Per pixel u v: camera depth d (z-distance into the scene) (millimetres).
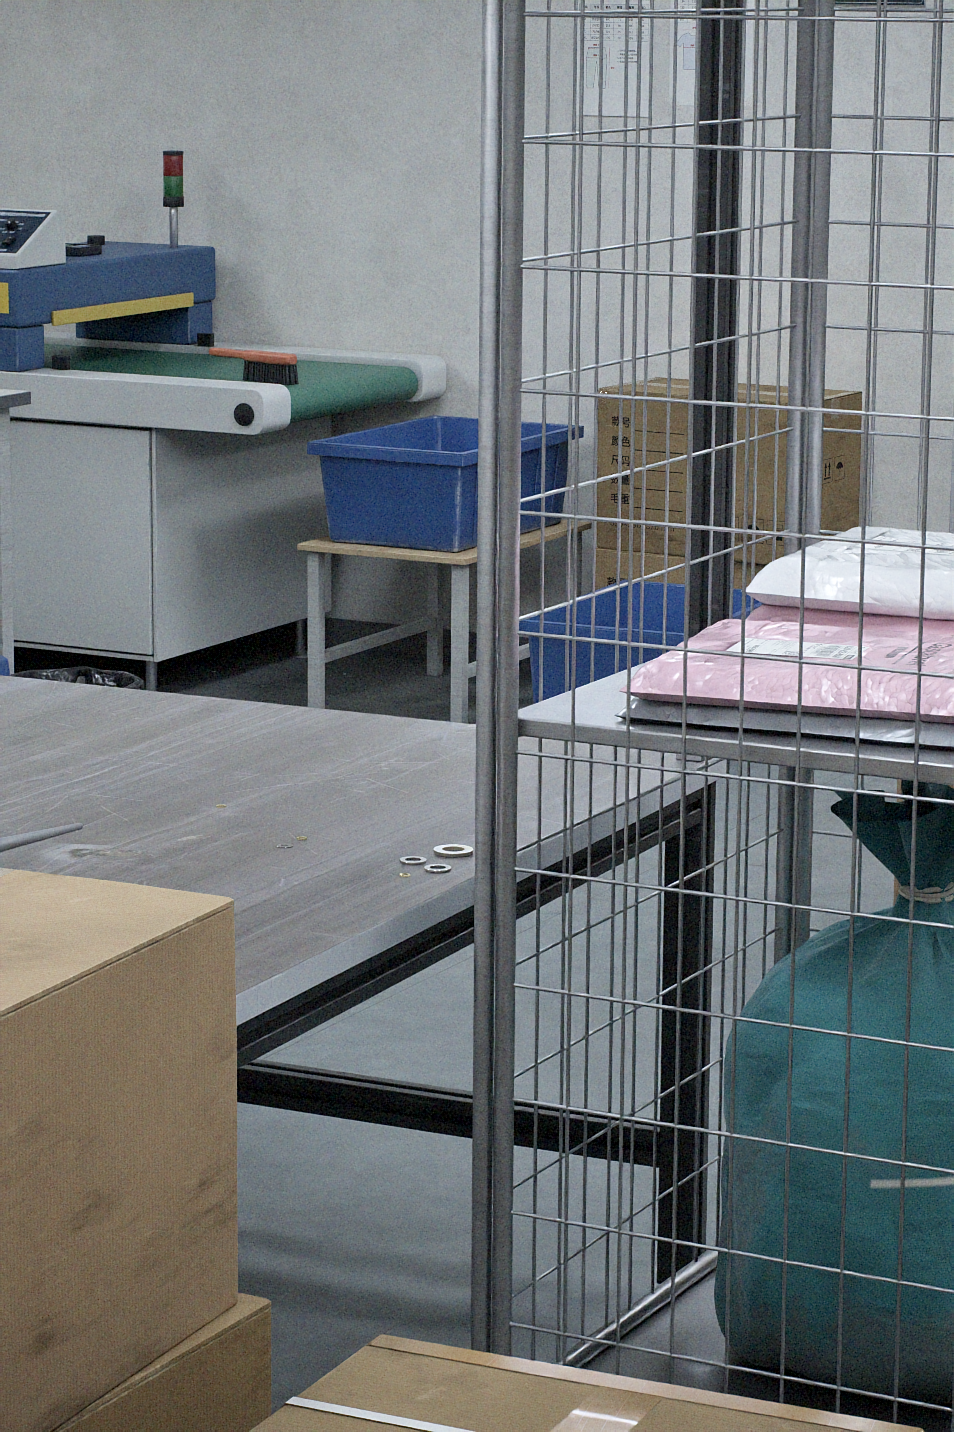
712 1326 4151
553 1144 4789
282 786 4425
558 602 8947
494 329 3593
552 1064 5776
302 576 9034
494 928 3721
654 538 8431
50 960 2409
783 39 8426
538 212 8791
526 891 4176
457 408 8984
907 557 4003
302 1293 4771
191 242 9254
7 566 7362
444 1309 4718
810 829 4389
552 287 8808
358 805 4328
